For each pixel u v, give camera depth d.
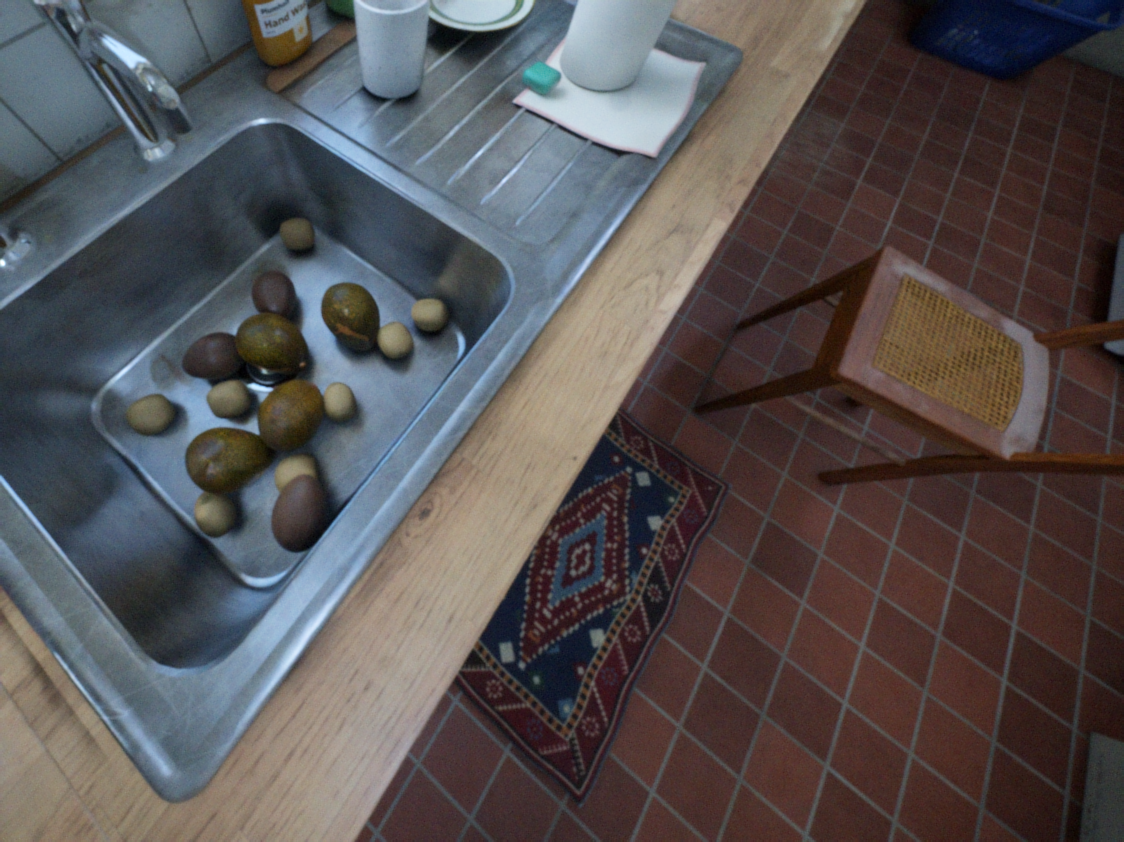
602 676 0.989
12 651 0.271
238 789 0.245
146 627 0.291
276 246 0.601
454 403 0.336
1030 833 0.892
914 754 0.942
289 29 0.470
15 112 0.382
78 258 0.400
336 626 0.277
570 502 1.144
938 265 1.470
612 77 0.469
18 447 0.359
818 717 0.967
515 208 0.424
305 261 0.591
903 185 1.617
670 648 1.018
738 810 0.903
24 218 0.407
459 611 0.281
